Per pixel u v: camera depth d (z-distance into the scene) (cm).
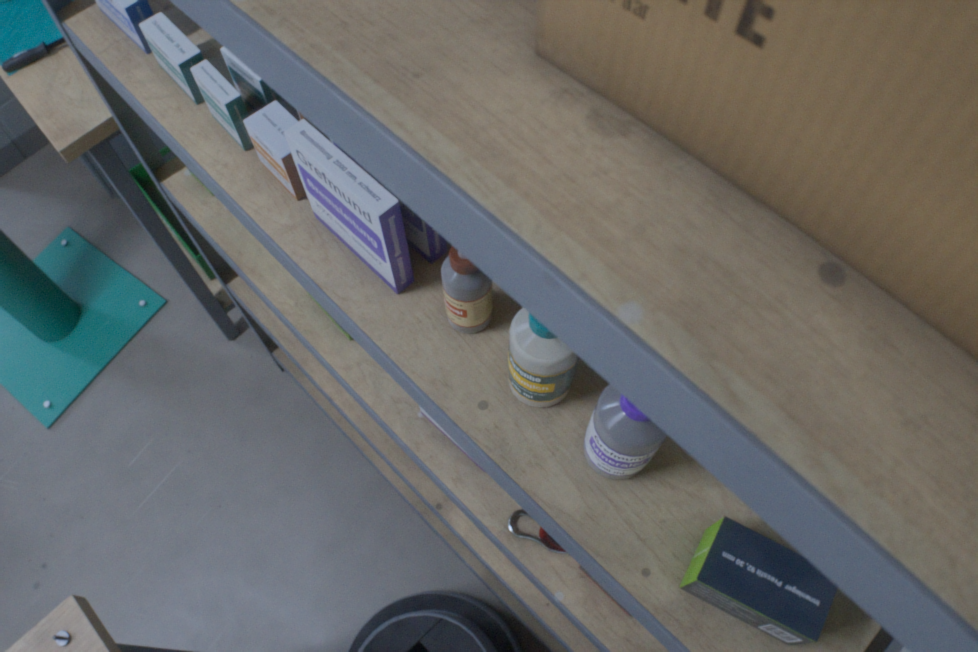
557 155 29.9
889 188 23.4
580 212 28.5
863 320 26.3
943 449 24.0
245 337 199.7
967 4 17.2
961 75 18.7
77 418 188.6
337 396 140.3
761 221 28.3
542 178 29.3
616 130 30.5
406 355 65.3
